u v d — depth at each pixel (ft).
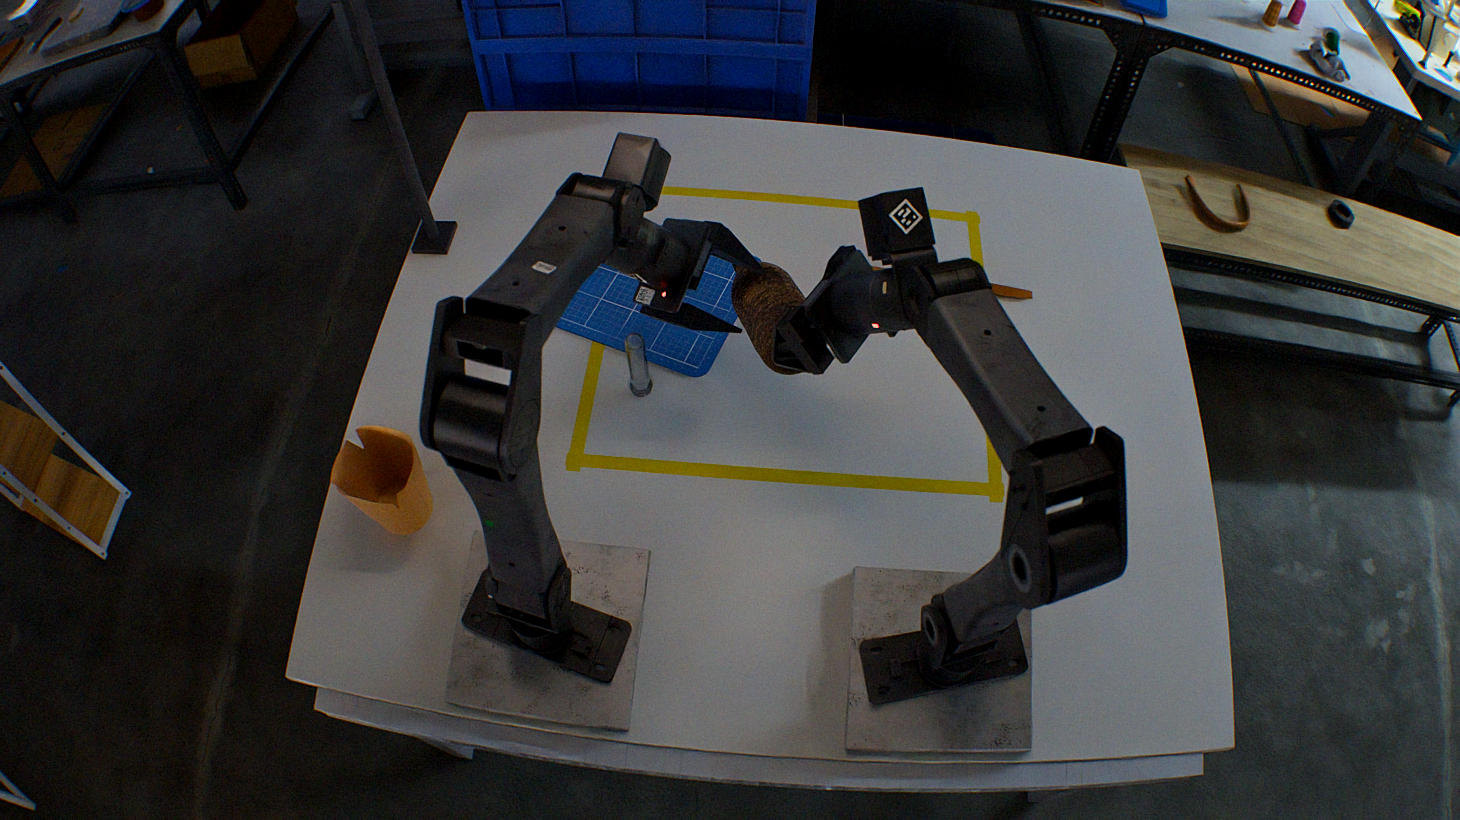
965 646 2.727
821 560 3.351
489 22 4.403
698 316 3.105
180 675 5.196
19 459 4.754
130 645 5.254
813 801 5.097
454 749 4.729
